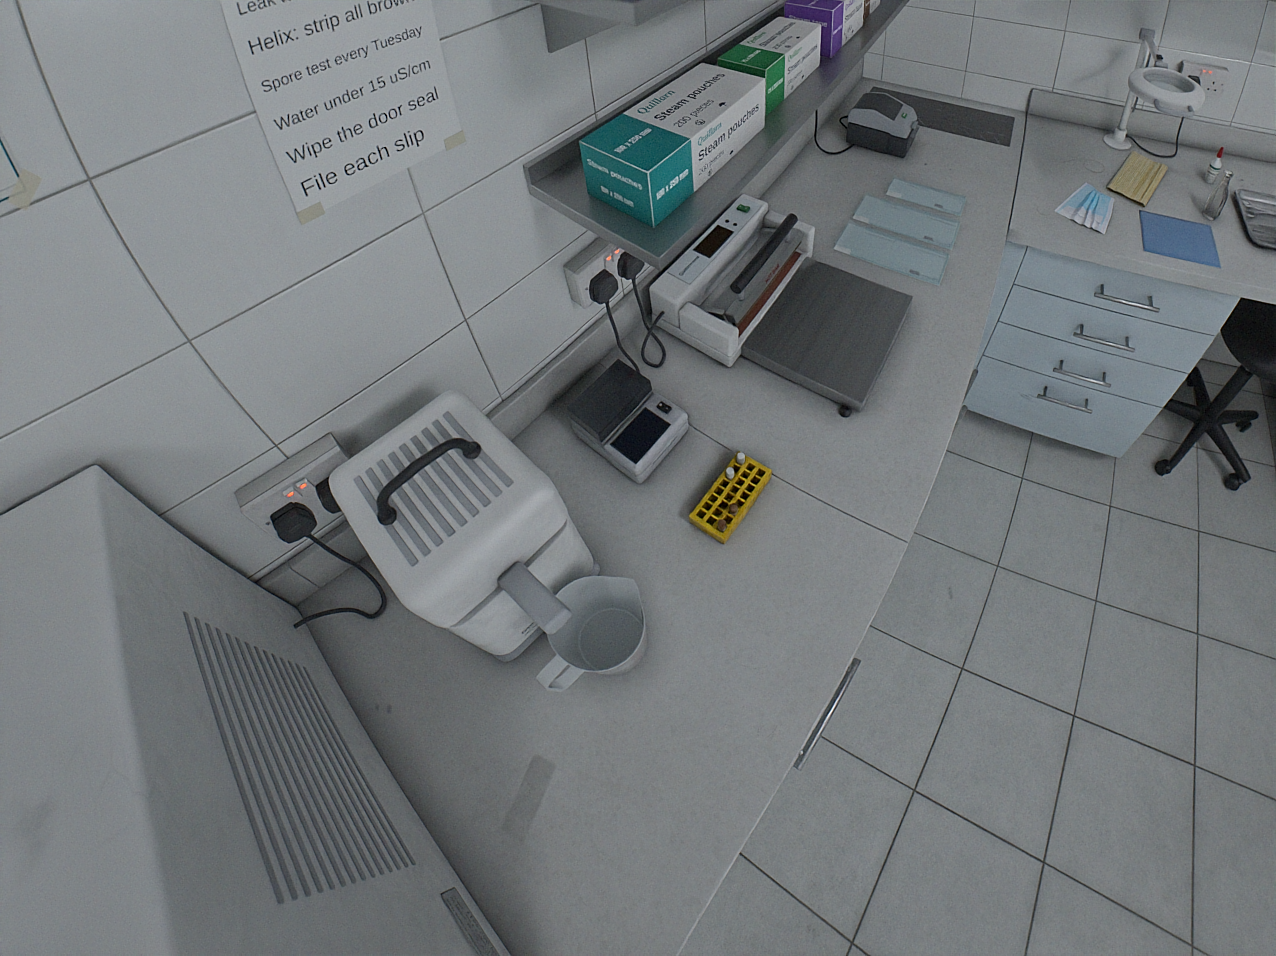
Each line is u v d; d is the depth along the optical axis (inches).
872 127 55.23
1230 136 41.97
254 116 16.03
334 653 13.11
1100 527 32.61
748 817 7.88
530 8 26.07
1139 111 49.21
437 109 22.28
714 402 29.93
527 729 11.36
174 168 13.69
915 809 14.27
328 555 16.88
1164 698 15.23
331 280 18.74
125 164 12.34
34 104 9.86
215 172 14.90
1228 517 26.78
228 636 8.56
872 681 25.26
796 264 39.78
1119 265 34.87
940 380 28.80
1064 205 42.37
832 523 21.09
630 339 35.51
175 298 13.46
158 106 13.23
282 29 16.51
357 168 19.39
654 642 15.71
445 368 23.84
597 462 26.05
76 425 9.63
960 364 29.62
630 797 8.81
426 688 12.51
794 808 16.02
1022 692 20.52
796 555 19.62
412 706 11.56
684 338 34.49
